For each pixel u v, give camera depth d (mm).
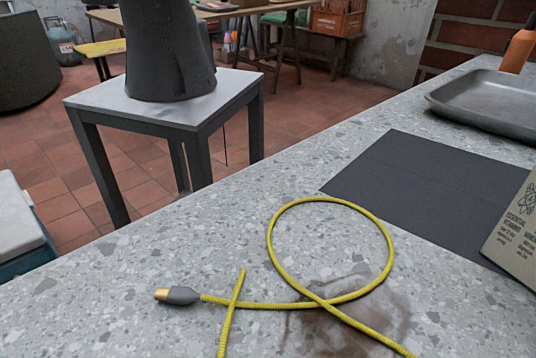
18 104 2556
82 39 3633
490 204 351
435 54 941
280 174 397
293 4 2568
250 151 1093
